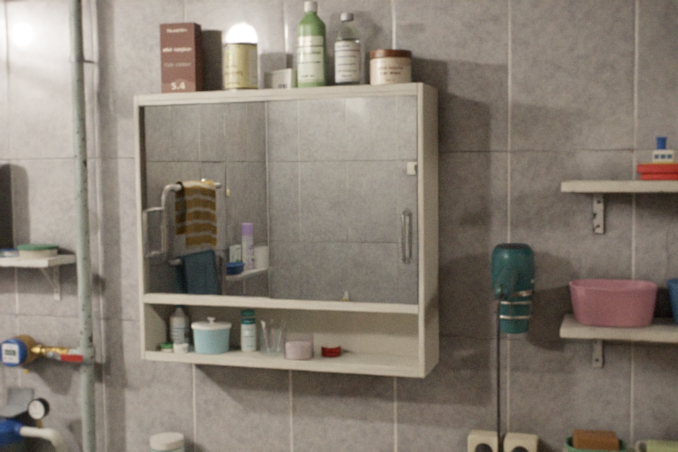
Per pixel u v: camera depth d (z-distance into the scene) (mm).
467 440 1922
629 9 1757
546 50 1813
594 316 1680
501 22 1837
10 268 2265
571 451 1721
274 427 2064
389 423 1975
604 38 1776
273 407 2061
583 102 1797
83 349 2130
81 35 2091
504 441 1854
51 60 2184
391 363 1869
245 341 1998
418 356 1934
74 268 2205
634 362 1802
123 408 2189
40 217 2226
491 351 1892
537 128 1830
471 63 1862
